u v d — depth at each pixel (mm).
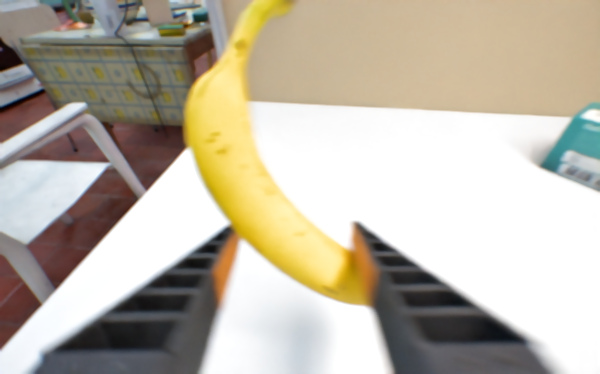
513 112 489
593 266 256
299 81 523
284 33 473
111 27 1166
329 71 500
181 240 294
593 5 378
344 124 480
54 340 220
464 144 420
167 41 1134
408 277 113
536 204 319
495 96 477
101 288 254
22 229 802
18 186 960
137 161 1795
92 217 1416
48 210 866
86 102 1367
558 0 381
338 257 144
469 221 302
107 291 252
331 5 434
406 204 325
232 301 241
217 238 141
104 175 1689
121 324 86
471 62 450
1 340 967
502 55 436
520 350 75
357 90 514
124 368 69
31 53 1238
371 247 135
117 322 86
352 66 488
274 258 136
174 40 1126
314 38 469
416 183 354
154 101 1299
